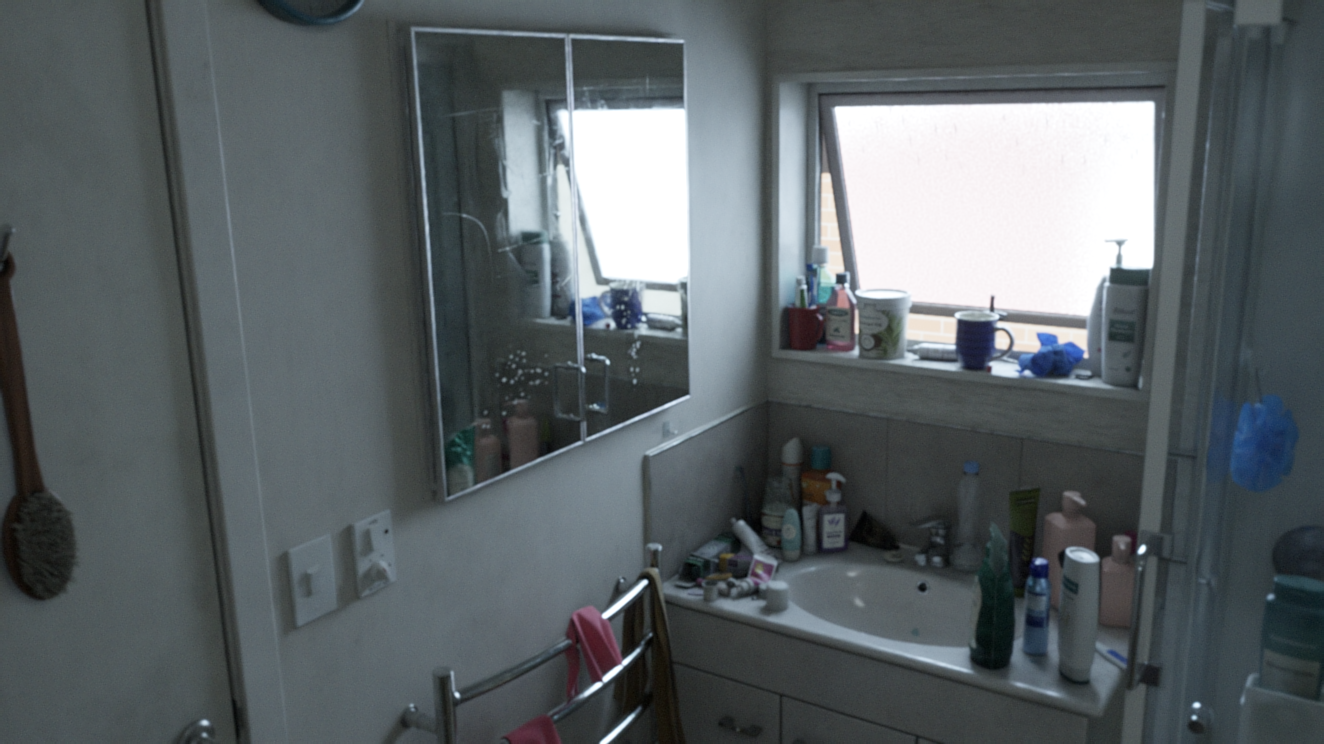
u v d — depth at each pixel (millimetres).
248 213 1466
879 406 2550
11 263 1203
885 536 2557
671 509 2396
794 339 2632
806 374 2638
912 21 2325
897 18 2341
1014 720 1999
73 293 1291
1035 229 2531
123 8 1301
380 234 1655
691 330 2399
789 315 2632
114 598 1376
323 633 1652
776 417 2697
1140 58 2101
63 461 1304
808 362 2628
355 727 1726
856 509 2627
